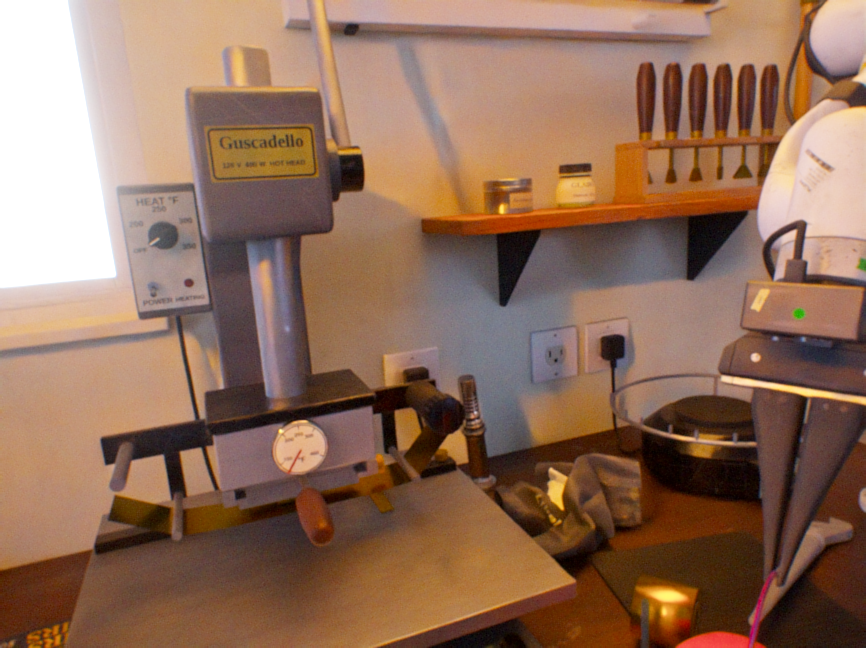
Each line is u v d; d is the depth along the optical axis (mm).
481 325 940
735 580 639
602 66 937
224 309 682
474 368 949
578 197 835
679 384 1109
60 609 670
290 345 534
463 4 801
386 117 831
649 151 996
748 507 786
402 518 615
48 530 768
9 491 744
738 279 1116
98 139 788
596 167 965
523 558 536
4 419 729
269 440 513
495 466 949
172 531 514
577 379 1025
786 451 434
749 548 693
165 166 744
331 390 553
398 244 869
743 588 626
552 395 1012
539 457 971
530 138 914
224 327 685
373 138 829
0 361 717
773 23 1042
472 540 569
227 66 484
